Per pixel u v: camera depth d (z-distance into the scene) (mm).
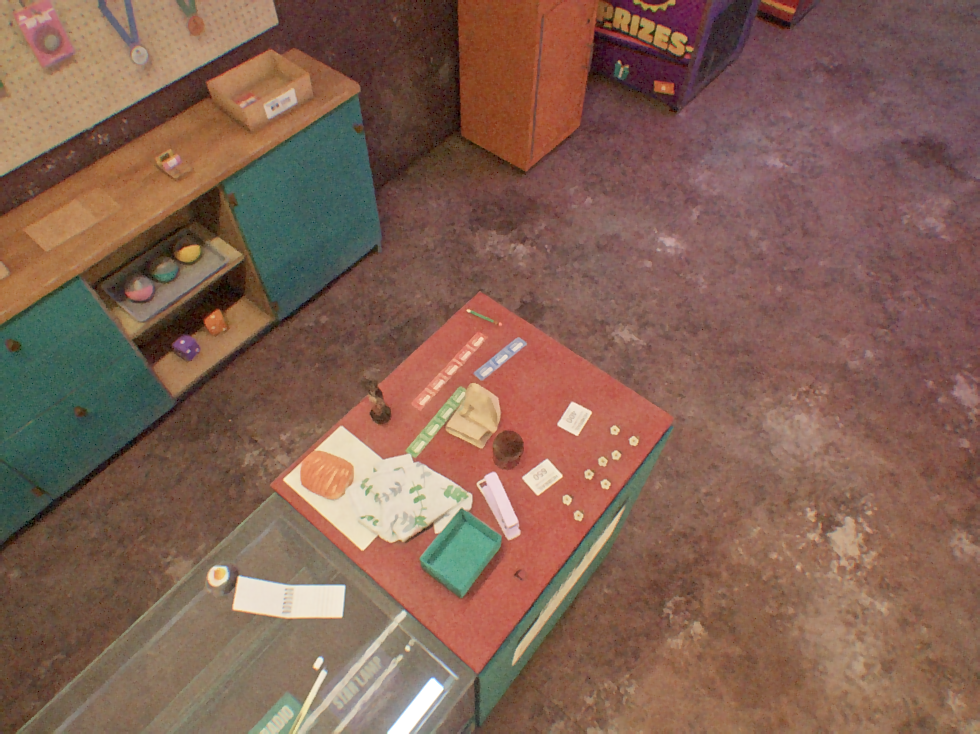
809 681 2079
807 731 2004
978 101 3685
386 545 1334
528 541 1341
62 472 2246
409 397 1522
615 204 3223
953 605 2208
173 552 2284
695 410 2604
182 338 2554
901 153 3443
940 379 2691
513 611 1267
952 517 2374
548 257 3033
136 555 2278
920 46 3971
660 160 3399
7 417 1963
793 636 2151
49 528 2327
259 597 1234
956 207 3230
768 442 2530
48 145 1922
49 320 1896
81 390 2120
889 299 2915
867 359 2741
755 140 3490
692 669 2095
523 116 3044
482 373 1557
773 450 2512
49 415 2076
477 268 2994
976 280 2978
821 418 2589
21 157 1883
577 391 1534
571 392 1532
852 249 3074
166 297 2289
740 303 2896
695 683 2073
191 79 2179
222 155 2102
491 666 1263
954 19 4133
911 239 3112
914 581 2250
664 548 2305
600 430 1479
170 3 1971
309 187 2421
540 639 1982
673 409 2606
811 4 4059
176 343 2541
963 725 2016
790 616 2185
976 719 2025
